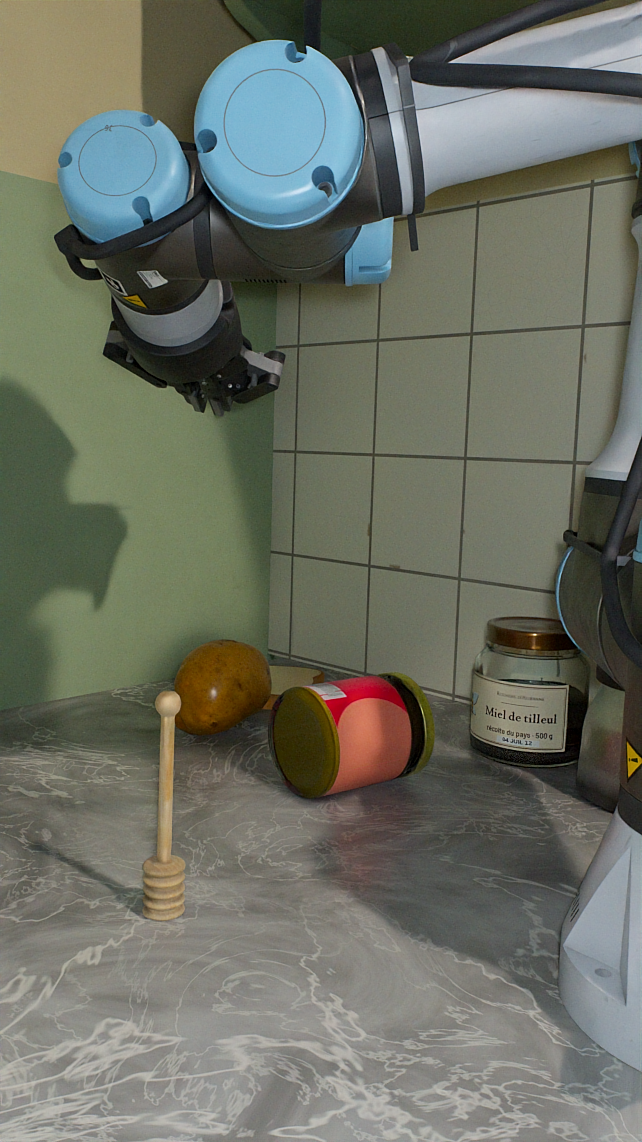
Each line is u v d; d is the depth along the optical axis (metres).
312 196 0.356
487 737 0.715
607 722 0.625
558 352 0.791
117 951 0.435
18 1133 0.320
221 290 0.587
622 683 0.431
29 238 0.811
